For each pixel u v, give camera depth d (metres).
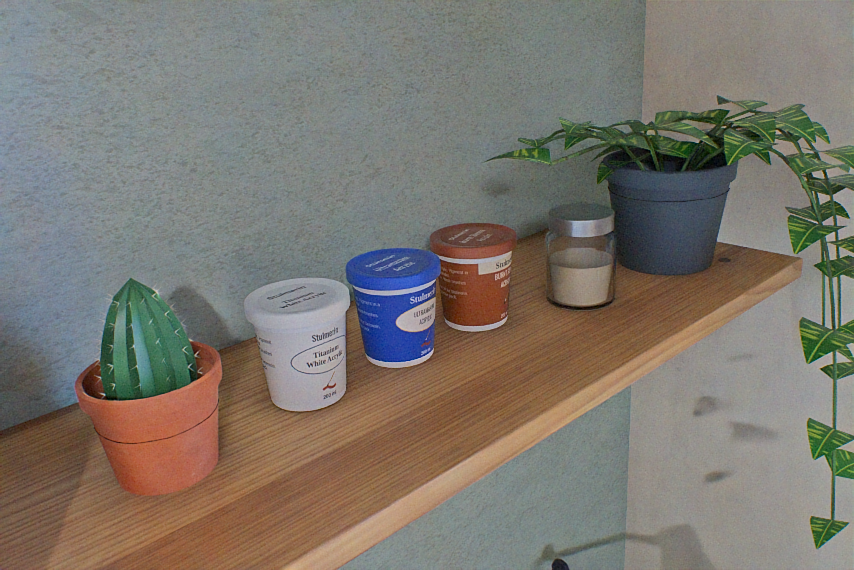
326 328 0.501
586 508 1.087
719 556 1.065
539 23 0.800
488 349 0.594
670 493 1.099
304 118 0.633
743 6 0.837
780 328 0.908
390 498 0.425
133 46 0.528
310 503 0.426
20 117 0.491
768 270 0.716
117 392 0.425
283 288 0.536
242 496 0.435
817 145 0.820
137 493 0.443
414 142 0.720
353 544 0.406
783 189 0.860
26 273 0.514
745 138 0.645
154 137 0.552
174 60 0.550
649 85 0.946
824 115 0.806
